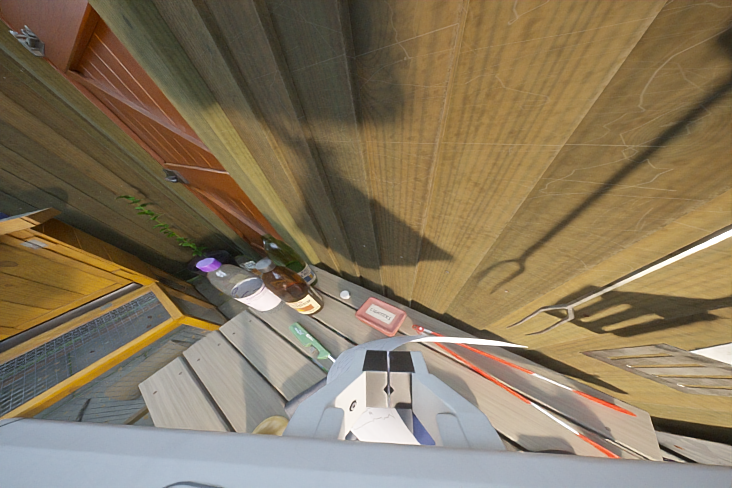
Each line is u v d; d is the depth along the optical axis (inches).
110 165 41.27
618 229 6.21
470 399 13.57
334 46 6.23
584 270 7.82
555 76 4.52
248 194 18.92
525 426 12.23
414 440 2.47
